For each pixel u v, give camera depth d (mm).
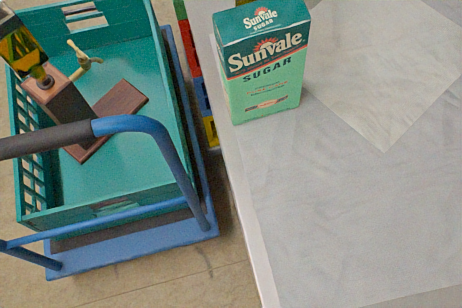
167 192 1186
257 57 486
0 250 1011
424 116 607
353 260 542
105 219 1031
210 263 1439
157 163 1380
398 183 574
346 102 618
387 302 524
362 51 646
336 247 548
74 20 1414
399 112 609
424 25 657
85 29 1463
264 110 591
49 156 1396
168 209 1306
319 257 544
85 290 1426
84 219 1211
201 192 1353
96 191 1355
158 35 1402
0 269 1461
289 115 615
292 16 459
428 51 641
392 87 623
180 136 1201
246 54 476
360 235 552
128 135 1419
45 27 1414
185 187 943
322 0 682
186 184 932
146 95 1469
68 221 1195
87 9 1389
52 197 1340
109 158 1392
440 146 590
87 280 1436
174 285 1419
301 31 472
